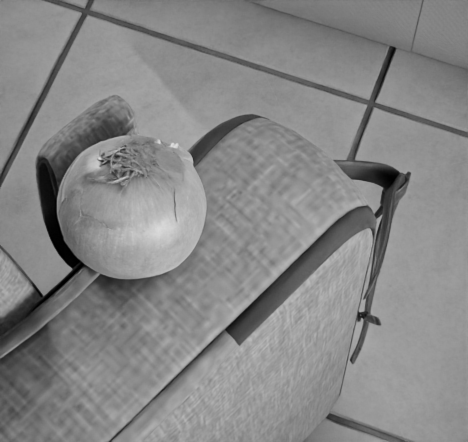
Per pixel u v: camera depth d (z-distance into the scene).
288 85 1.180
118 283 0.632
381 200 0.890
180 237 0.585
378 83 1.182
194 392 0.616
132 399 0.605
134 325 0.618
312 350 0.740
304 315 0.672
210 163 0.658
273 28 1.206
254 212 0.642
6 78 1.189
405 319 1.082
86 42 1.204
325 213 0.645
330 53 1.193
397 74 1.182
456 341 1.073
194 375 0.612
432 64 1.186
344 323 0.779
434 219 1.120
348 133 1.158
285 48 1.197
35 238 1.120
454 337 1.074
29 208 1.132
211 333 0.619
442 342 1.073
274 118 1.166
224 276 0.629
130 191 0.573
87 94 1.180
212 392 0.631
